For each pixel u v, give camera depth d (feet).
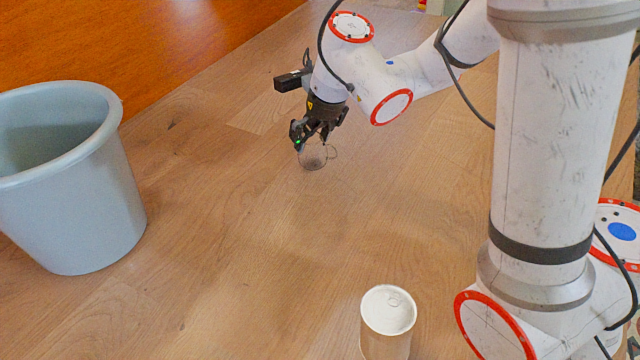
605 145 1.106
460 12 1.667
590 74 0.981
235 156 3.251
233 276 2.420
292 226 2.679
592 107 1.025
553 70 0.999
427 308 2.200
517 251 1.318
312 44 4.665
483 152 3.113
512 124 1.145
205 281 2.406
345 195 2.861
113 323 2.243
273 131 3.470
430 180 2.922
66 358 2.115
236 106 3.793
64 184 2.005
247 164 3.169
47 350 2.153
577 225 1.219
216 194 2.943
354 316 2.190
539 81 1.030
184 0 3.870
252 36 4.889
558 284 1.338
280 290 2.332
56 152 2.658
